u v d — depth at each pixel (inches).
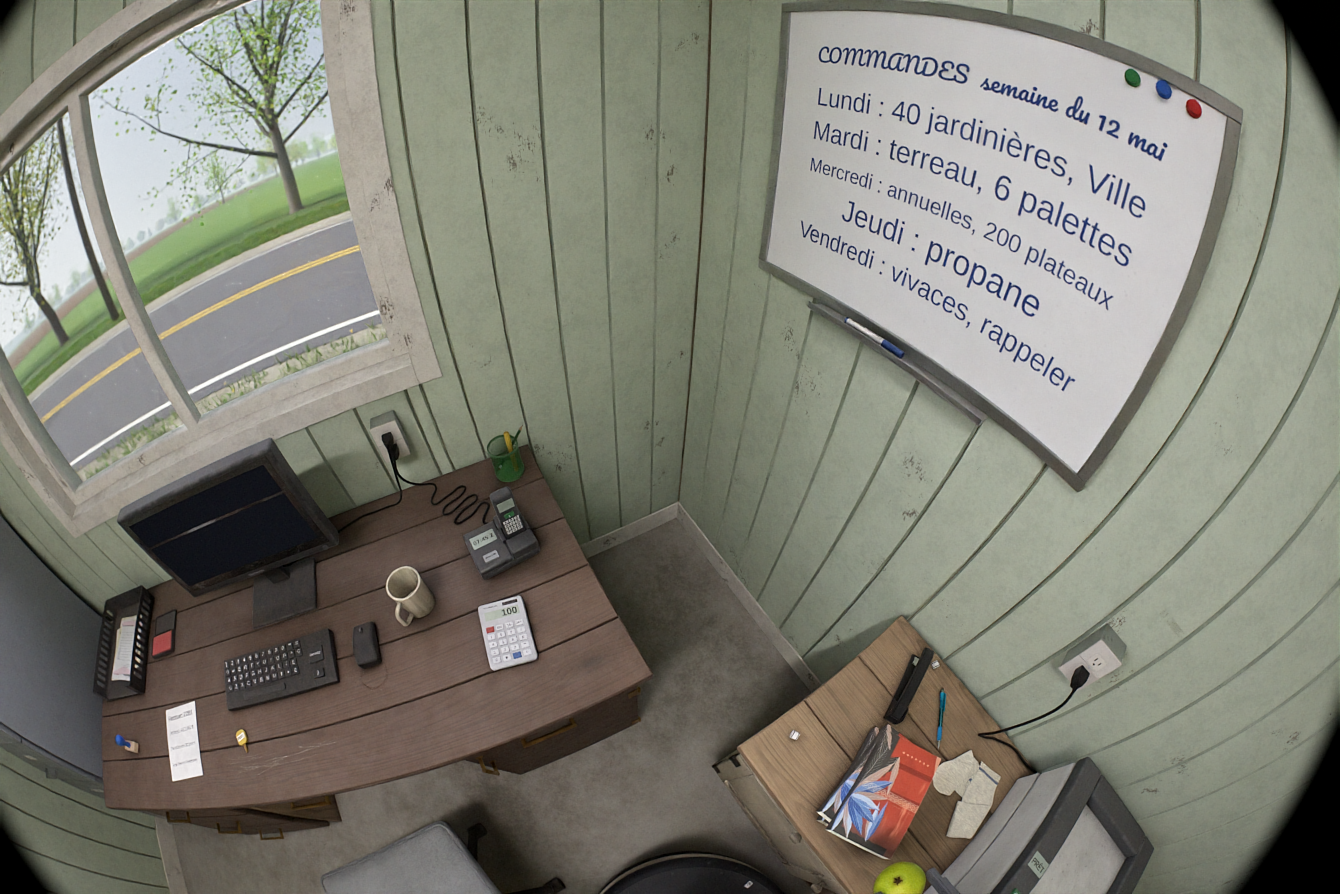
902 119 19.51
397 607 29.17
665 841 37.30
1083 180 11.56
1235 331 6.02
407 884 20.32
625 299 44.22
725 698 52.30
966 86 14.77
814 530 42.92
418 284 32.36
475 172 29.20
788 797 22.52
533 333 41.21
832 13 18.95
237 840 23.35
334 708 24.51
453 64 22.76
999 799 18.08
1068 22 7.38
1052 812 11.45
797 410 39.92
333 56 18.52
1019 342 18.65
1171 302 9.26
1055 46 8.84
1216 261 6.15
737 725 49.21
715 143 35.86
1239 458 6.55
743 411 48.14
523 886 31.43
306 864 25.63
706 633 60.00
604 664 30.09
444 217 30.19
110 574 23.08
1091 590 16.35
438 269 32.56
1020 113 12.90
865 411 32.31
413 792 39.13
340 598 32.22
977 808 18.03
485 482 43.70
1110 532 15.04
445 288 33.89
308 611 30.53
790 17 21.73
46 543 14.52
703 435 58.33
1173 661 9.53
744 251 38.71
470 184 29.62
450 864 23.01
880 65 18.62
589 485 59.30
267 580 31.72
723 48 29.08
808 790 22.73
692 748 47.04
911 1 13.97
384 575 34.64
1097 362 14.31
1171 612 10.40
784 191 30.97
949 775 20.98
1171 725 8.13
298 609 30.14
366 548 36.64
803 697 51.50
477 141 27.94
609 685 28.82
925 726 24.90
